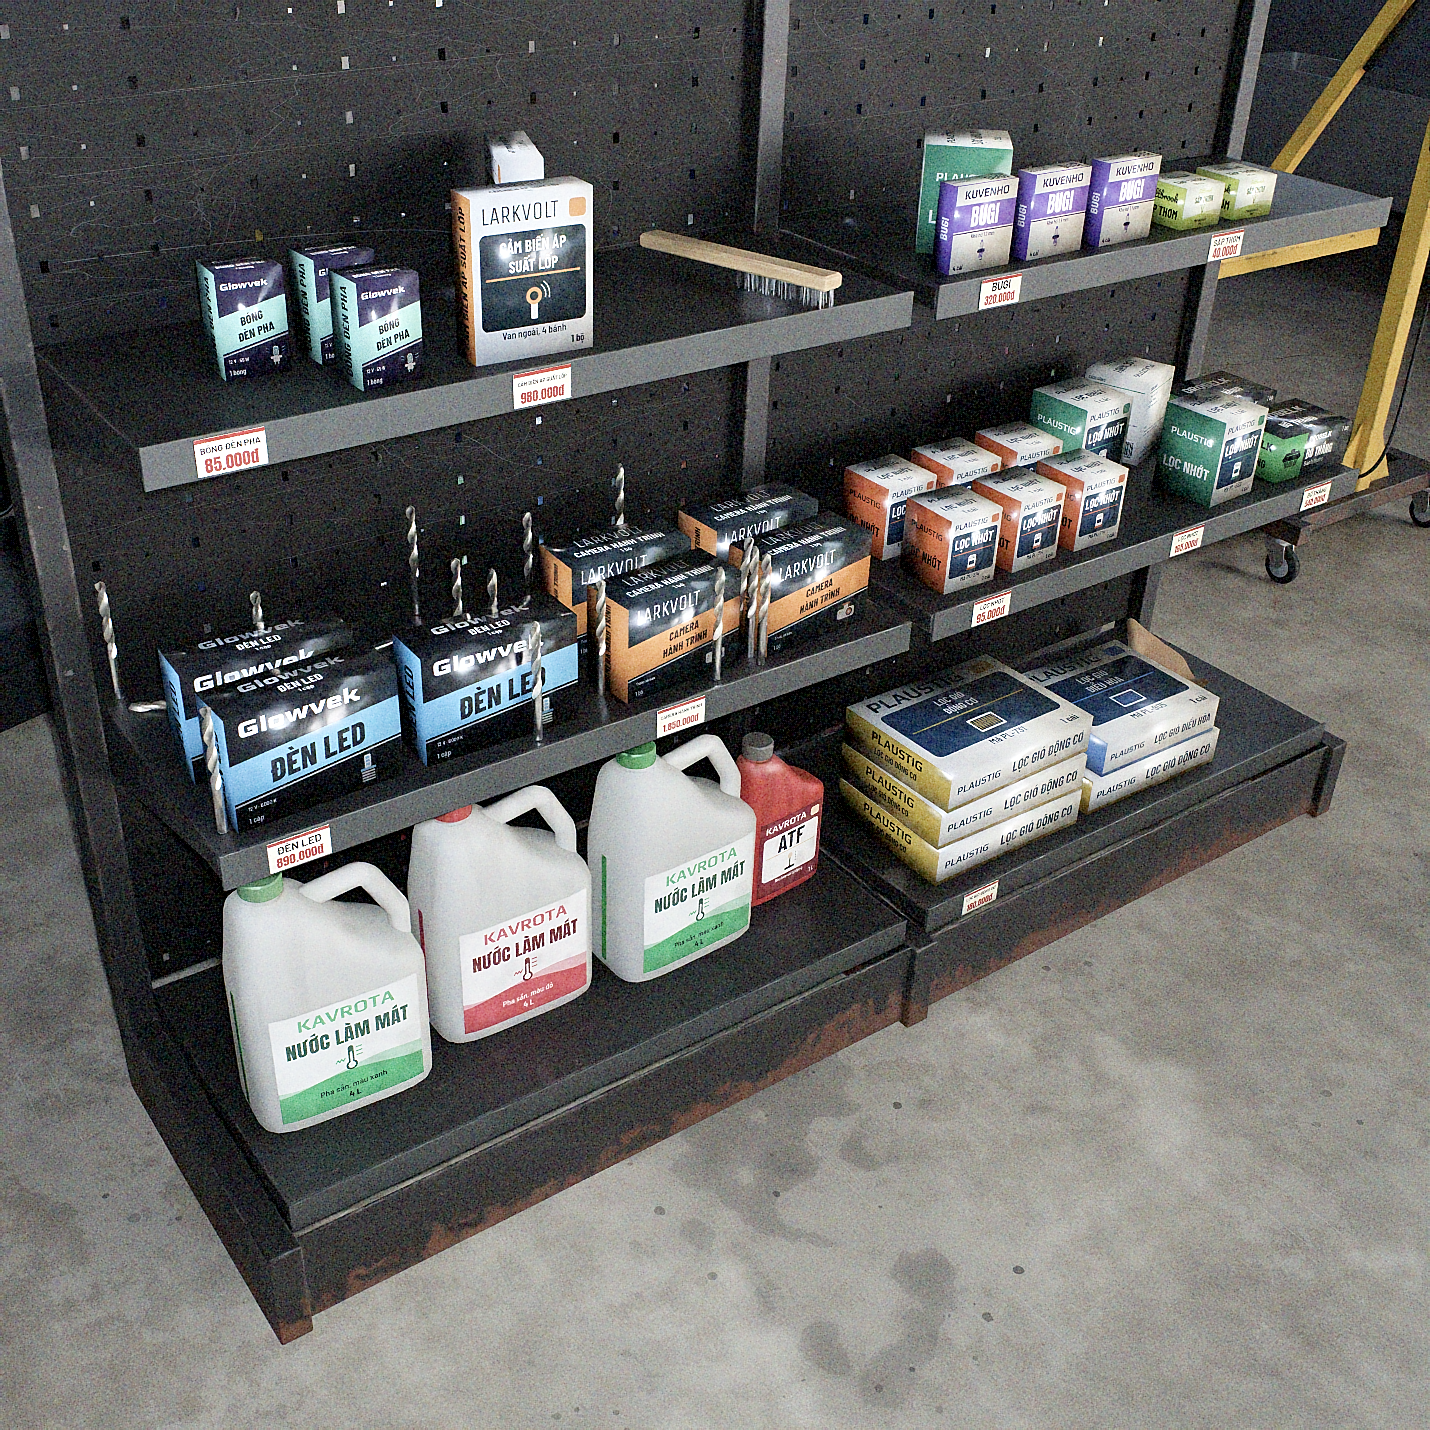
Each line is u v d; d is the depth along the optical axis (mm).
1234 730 2456
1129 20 2129
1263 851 2465
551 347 1508
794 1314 1720
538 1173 1800
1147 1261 1794
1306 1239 1826
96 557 1614
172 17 1432
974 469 2031
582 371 1500
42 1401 1596
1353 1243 1823
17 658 2589
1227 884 2391
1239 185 2000
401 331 1411
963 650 2514
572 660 1626
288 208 1573
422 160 1633
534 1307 1716
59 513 1551
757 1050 1944
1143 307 2406
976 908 2115
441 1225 1741
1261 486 2243
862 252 1836
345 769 1522
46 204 1439
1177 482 2202
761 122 1832
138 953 1829
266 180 1547
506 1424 1596
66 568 1579
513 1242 1788
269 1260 1597
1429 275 5202
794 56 1842
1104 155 2214
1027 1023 2120
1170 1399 1644
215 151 1507
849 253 1830
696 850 1869
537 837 1834
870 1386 1647
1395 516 3554
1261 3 2236
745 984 1927
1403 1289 1770
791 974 1940
